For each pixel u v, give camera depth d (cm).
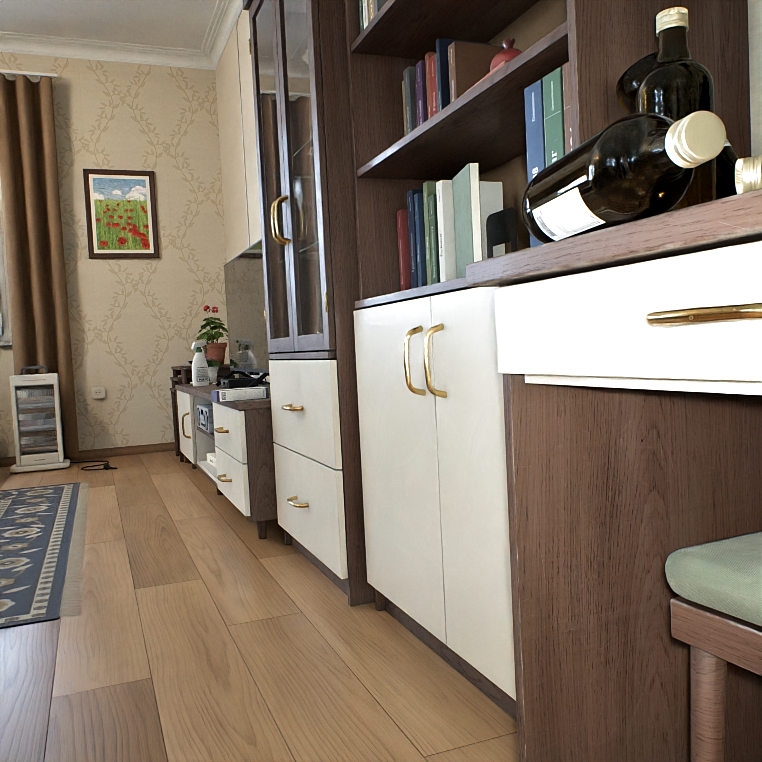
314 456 206.9
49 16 453.1
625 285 65.6
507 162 173.3
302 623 181.4
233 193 496.3
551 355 76.9
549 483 90.7
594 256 65.9
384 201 184.4
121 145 508.6
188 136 524.5
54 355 496.7
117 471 442.7
